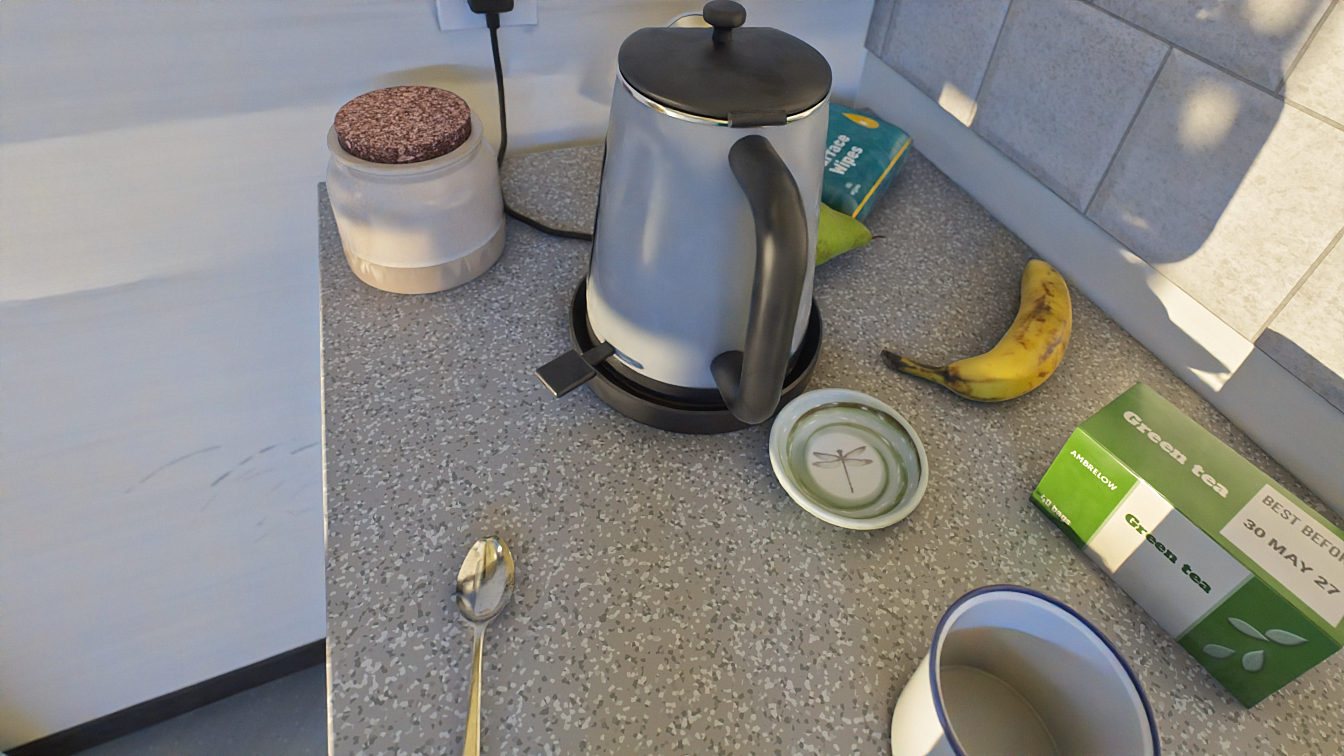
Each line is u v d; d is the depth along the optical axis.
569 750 0.316
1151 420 0.403
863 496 0.421
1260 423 0.494
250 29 0.554
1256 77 0.450
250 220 0.646
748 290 0.405
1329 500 0.463
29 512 0.737
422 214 0.484
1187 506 0.361
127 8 0.514
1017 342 0.499
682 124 0.351
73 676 0.912
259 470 0.831
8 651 0.841
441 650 0.342
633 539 0.395
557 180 0.655
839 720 0.336
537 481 0.416
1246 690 0.355
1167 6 0.493
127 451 0.741
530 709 0.327
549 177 0.658
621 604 0.367
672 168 0.364
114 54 0.527
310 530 0.929
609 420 0.455
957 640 0.336
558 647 0.348
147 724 1.024
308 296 0.718
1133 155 0.536
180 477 0.790
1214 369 0.517
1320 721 0.357
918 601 0.384
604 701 0.332
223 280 0.670
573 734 0.321
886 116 0.815
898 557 0.402
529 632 0.352
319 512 0.916
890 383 0.503
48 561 0.785
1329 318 0.437
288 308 0.717
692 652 0.353
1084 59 0.559
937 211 0.679
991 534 0.419
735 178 0.363
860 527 0.391
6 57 0.502
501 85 0.644
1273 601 0.331
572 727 0.323
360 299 0.515
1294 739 0.349
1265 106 0.448
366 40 0.594
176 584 0.888
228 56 0.559
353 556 0.372
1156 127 0.516
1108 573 0.405
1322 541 0.353
